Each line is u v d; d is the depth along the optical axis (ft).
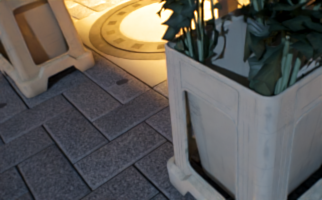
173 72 1.574
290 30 0.985
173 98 1.699
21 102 3.339
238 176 1.481
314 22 0.923
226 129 1.508
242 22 1.794
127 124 2.798
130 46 4.020
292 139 1.299
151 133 2.661
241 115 1.256
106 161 2.478
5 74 3.823
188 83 1.497
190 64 1.412
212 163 1.878
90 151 2.602
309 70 1.803
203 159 1.966
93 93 3.281
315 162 1.859
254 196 1.439
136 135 2.669
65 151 2.645
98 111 3.020
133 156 2.479
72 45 3.508
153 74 3.409
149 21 4.575
